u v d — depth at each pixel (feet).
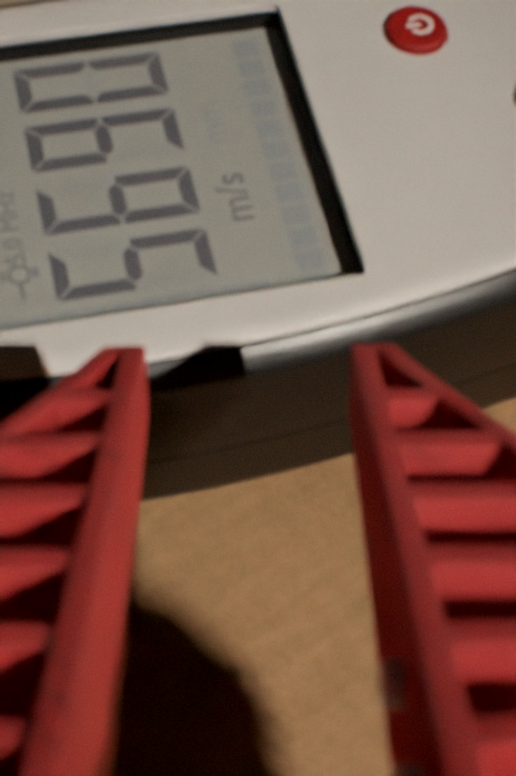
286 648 0.614
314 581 0.630
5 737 0.268
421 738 0.287
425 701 0.281
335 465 0.661
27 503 0.365
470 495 0.365
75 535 0.369
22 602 0.335
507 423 0.676
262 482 0.655
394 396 0.432
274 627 0.619
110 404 0.426
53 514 0.366
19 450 0.398
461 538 0.369
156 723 0.595
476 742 0.264
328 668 0.610
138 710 0.597
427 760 0.277
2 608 0.336
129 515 0.407
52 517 0.366
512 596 0.335
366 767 0.589
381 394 0.432
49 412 0.426
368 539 0.411
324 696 0.603
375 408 0.421
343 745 0.593
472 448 0.398
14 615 0.337
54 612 0.337
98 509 0.358
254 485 0.654
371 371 0.452
